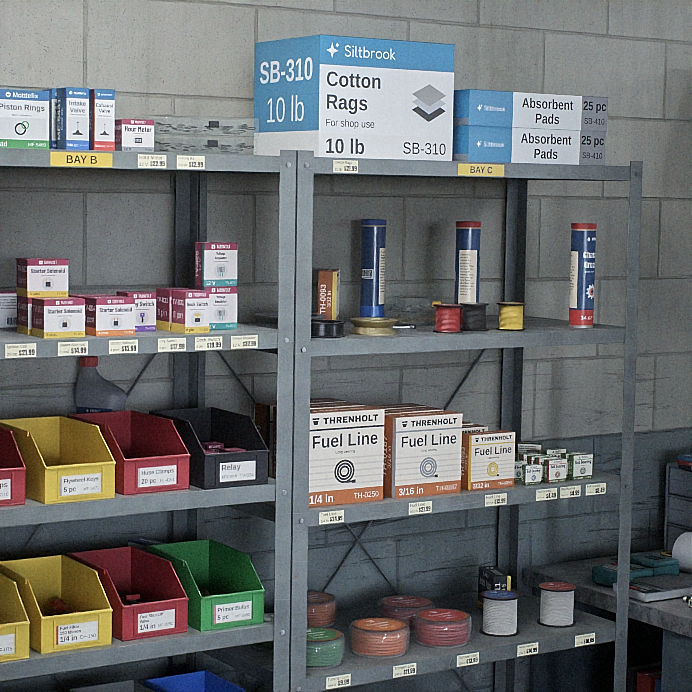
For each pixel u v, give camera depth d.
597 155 3.755
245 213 3.754
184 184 3.650
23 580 3.172
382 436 3.496
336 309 3.720
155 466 3.215
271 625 3.353
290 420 3.333
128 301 3.161
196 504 3.238
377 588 4.035
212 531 3.777
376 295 3.798
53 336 3.085
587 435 4.354
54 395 3.543
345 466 3.454
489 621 3.768
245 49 3.719
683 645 3.818
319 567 3.940
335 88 3.368
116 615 3.226
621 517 3.833
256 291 3.786
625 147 4.341
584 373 4.331
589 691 4.406
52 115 3.107
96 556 3.429
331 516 3.408
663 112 4.401
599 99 3.741
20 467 3.065
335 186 3.875
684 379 4.523
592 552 4.397
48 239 3.506
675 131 4.430
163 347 3.171
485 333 3.591
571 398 4.314
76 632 3.150
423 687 4.135
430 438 3.563
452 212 4.061
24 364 3.501
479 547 4.193
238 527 3.812
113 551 3.449
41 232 3.496
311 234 3.323
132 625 3.219
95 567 3.288
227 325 3.338
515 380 4.181
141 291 3.281
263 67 3.527
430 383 4.069
